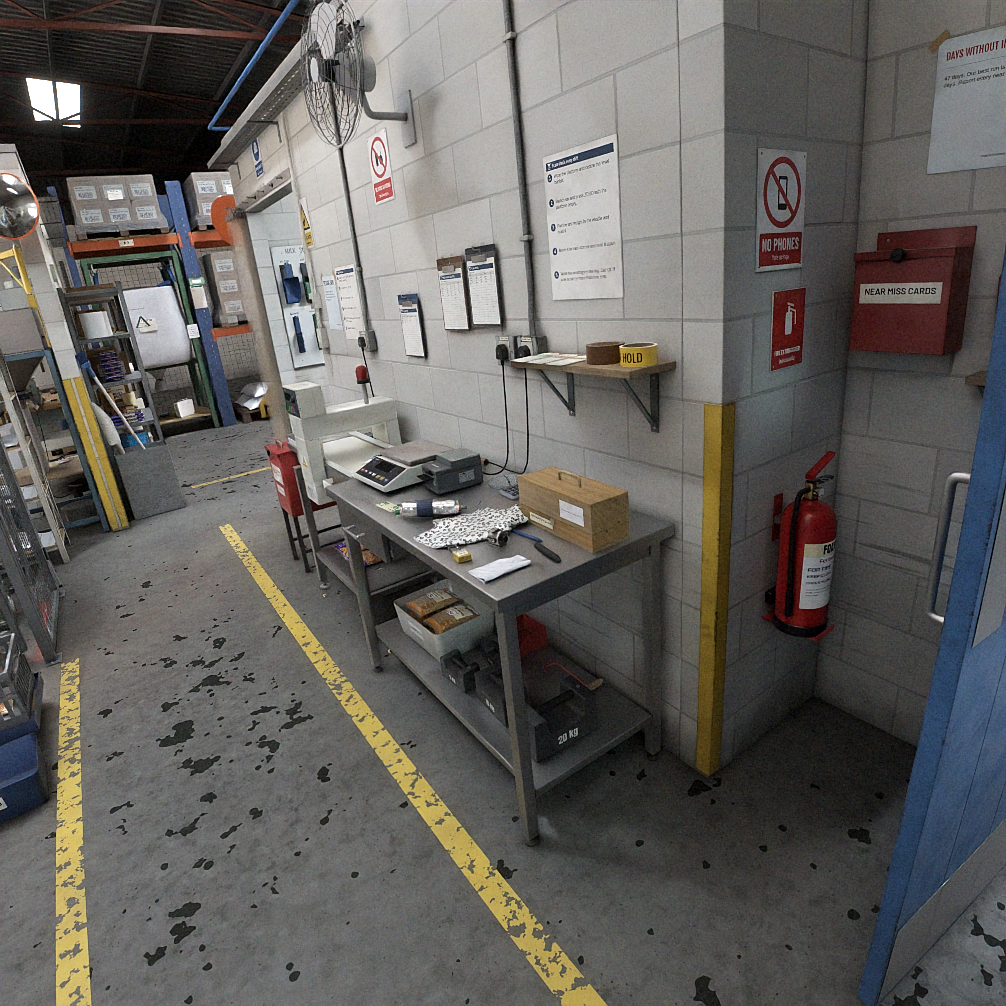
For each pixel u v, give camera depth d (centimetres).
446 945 147.8
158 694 259.0
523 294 198.0
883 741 194.4
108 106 1251.7
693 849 166.2
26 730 222.6
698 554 166.4
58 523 439.8
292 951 149.2
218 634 302.8
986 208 137.5
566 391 193.8
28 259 392.9
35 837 189.1
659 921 148.1
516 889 160.5
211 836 185.5
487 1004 133.9
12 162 375.0
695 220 137.8
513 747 161.3
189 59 1039.1
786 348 156.1
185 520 472.2
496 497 203.3
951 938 134.4
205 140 1520.5
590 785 191.7
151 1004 138.4
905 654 185.3
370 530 205.6
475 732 192.6
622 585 197.8
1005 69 126.2
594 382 181.8
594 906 153.8
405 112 223.9
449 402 260.4
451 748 213.4
